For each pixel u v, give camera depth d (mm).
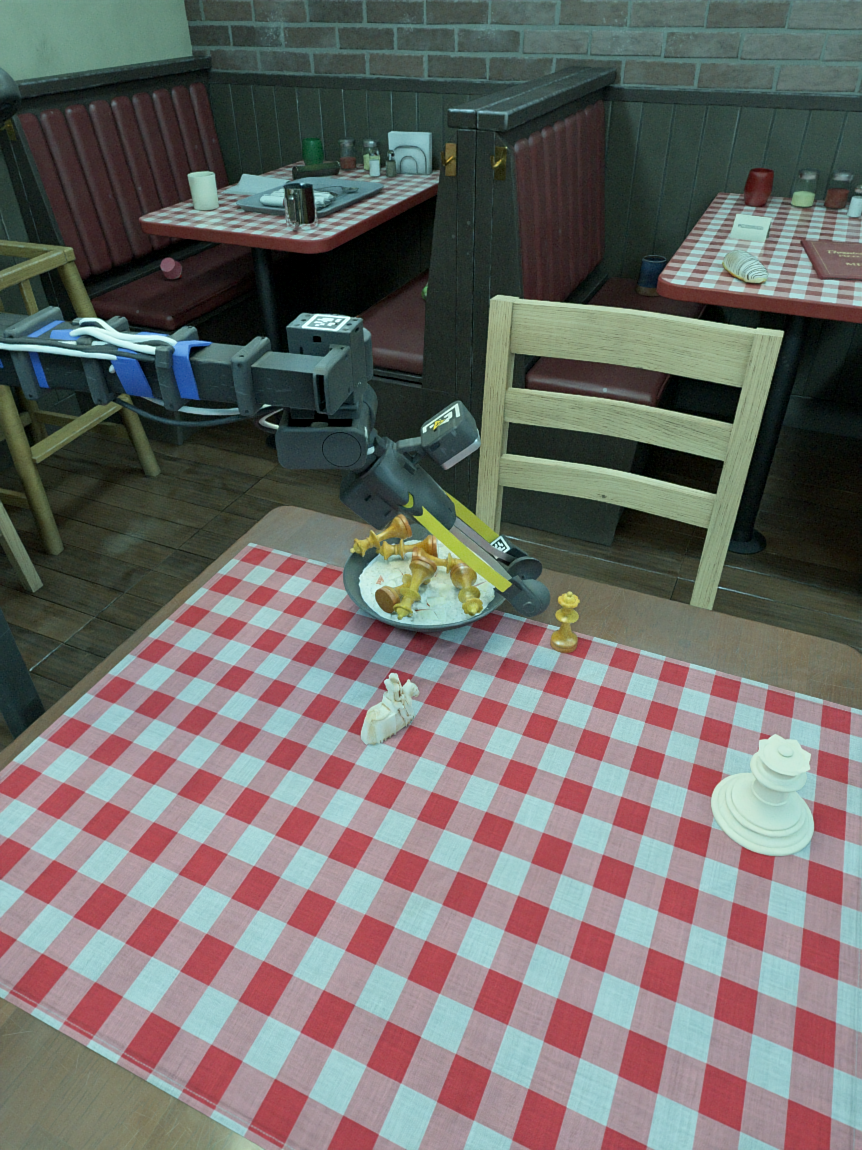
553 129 2140
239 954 601
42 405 2781
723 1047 545
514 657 854
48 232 2524
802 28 2251
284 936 612
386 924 618
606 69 2442
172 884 648
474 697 809
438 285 2074
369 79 2813
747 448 1126
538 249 2162
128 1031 558
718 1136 504
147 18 2806
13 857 669
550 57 2550
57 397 2834
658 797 709
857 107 2294
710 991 575
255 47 2924
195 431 2896
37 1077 537
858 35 2210
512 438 2237
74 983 585
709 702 799
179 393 621
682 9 2340
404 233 3079
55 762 749
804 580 2167
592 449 2152
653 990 576
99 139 2657
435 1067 538
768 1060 539
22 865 663
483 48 2613
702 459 2699
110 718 792
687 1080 530
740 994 573
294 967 593
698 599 1267
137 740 769
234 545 1028
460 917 622
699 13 2328
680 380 2926
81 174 2603
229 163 3223
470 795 713
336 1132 508
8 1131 512
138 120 2791
